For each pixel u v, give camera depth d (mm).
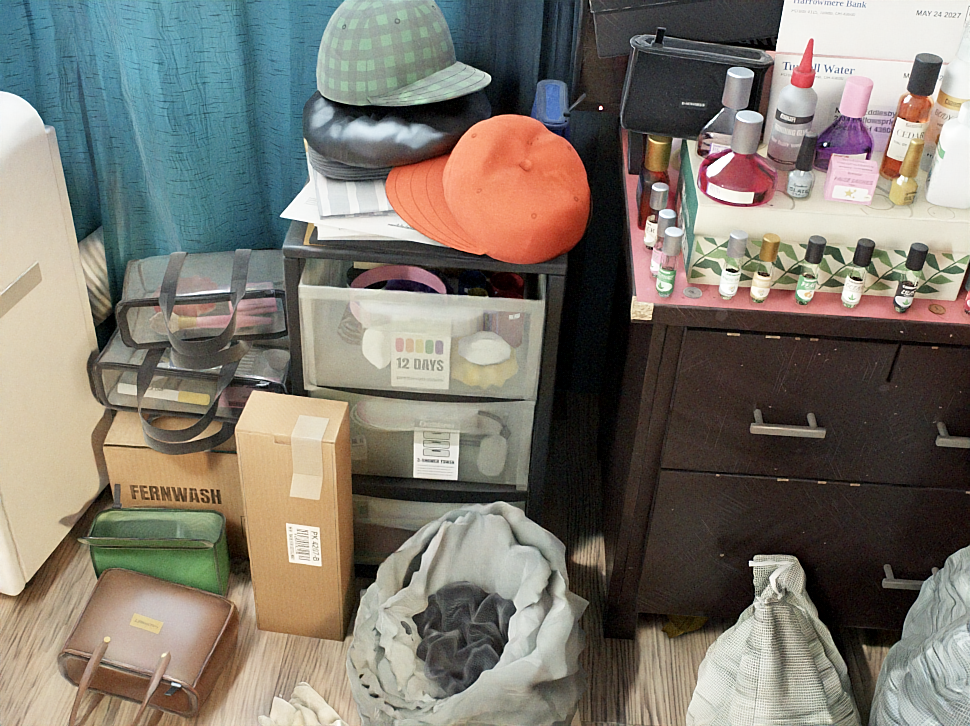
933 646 1307
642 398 1419
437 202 1381
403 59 1388
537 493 1645
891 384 1362
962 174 1258
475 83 1388
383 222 1419
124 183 1745
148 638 1540
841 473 1451
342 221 1416
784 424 1407
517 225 1341
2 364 1498
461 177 1346
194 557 1651
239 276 1653
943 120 1306
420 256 1412
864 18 1326
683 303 1302
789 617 1447
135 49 1572
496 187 1333
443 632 1550
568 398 2137
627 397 1566
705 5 1344
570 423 2082
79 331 1657
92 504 1868
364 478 1651
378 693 1495
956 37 1332
